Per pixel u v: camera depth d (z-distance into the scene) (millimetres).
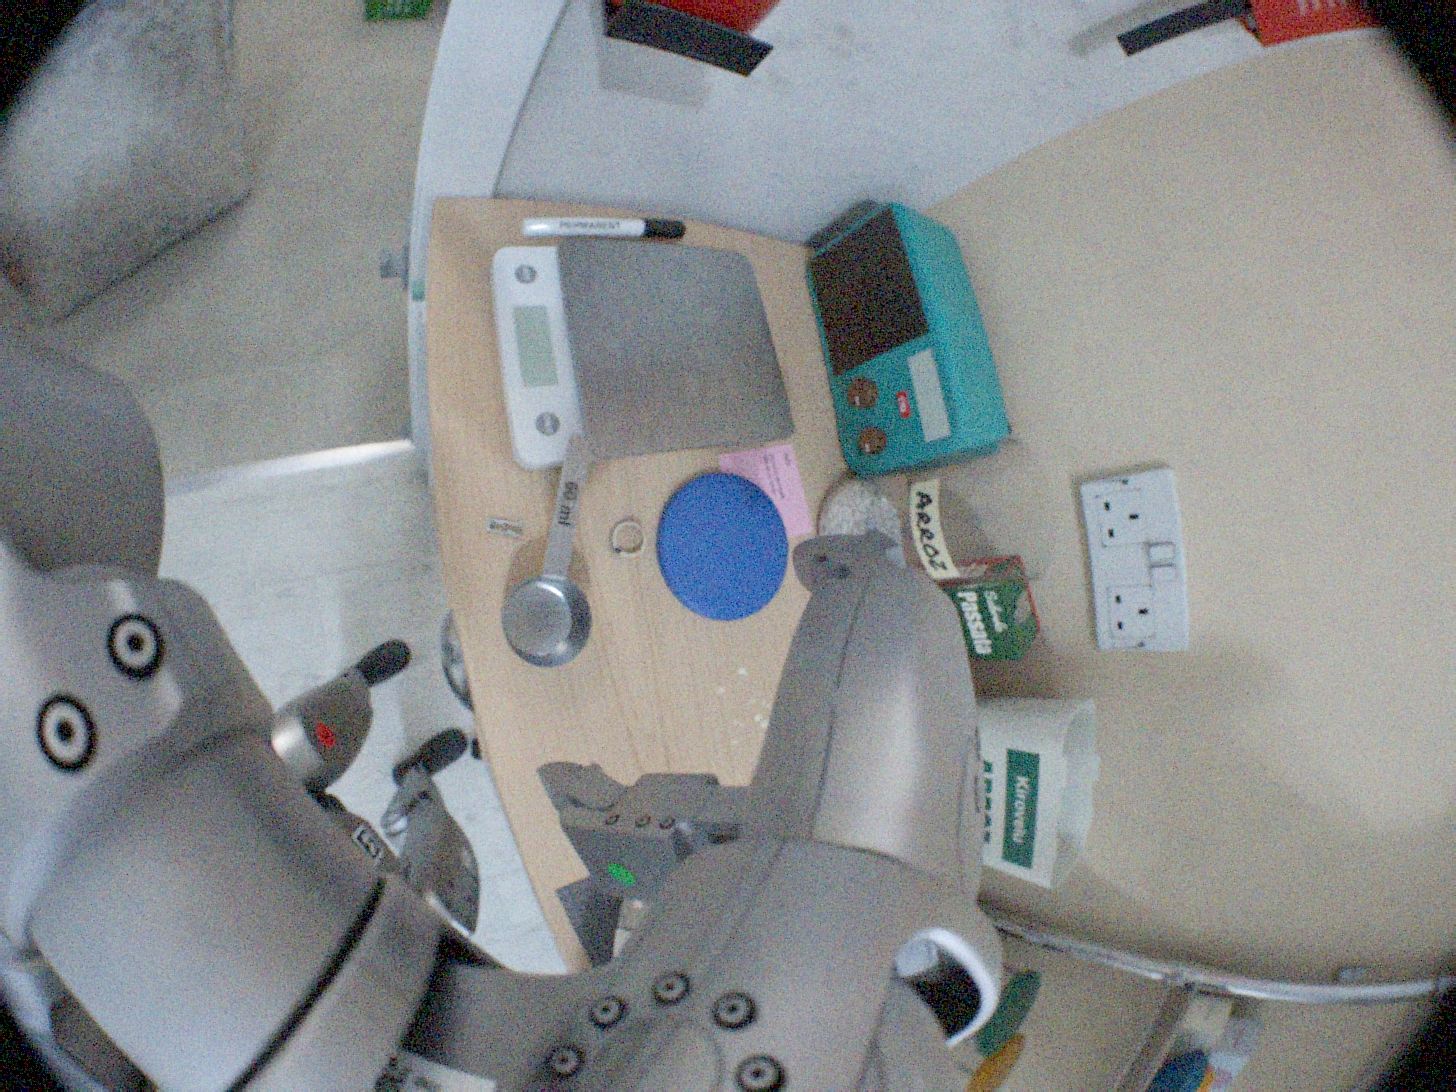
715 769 368
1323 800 180
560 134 273
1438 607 101
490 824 1044
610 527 342
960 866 70
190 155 444
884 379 403
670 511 356
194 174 501
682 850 102
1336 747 178
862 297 404
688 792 112
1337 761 175
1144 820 329
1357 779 154
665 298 350
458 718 1040
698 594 359
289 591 859
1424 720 103
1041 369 379
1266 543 238
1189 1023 194
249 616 801
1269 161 145
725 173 357
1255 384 224
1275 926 187
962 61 223
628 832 103
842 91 265
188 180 498
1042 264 350
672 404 347
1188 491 289
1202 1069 138
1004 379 412
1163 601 312
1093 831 375
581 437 302
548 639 313
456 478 290
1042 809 315
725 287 380
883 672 88
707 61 153
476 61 176
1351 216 103
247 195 740
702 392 360
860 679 89
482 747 914
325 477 918
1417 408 104
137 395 624
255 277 793
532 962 1031
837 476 456
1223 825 261
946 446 365
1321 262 144
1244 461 245
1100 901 359
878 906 52
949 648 100
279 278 832
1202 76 151
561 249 309
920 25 194
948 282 364
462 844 545
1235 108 144
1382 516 147
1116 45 164
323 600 902
